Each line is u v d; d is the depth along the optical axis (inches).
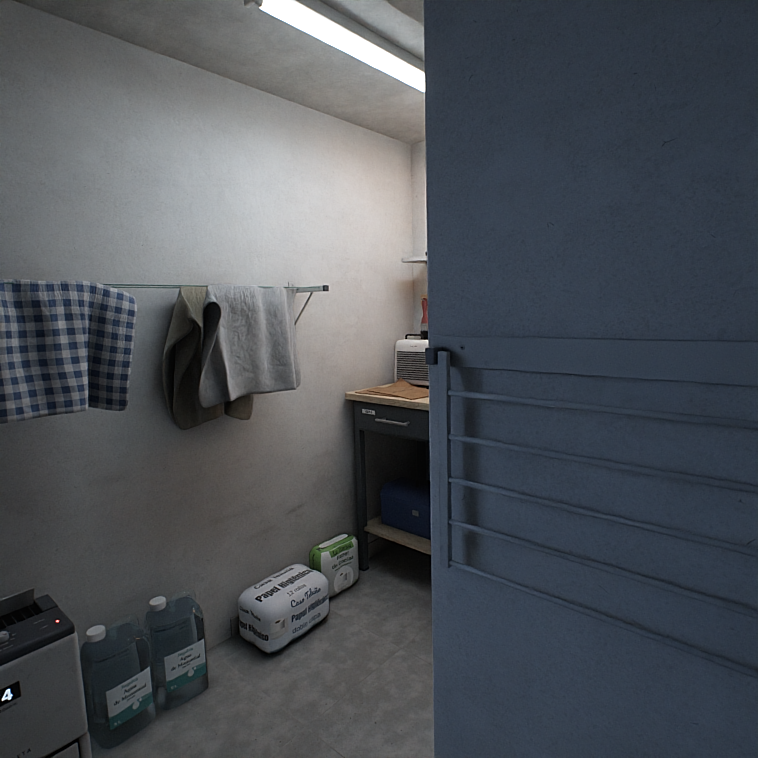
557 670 30.36
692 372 23.41
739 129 21.62
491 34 28.34
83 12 53.49
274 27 57.33
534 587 30.71
